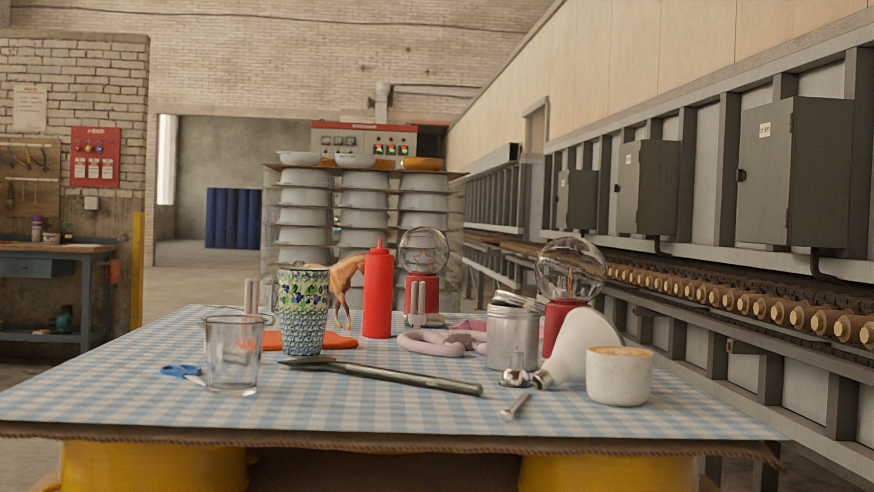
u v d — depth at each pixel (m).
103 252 6.053
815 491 3.767
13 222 6.213
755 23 3.113
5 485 3.404
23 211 6.198
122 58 6.230
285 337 1.373
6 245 5.685
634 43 4.625
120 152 6.252
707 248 3.424
